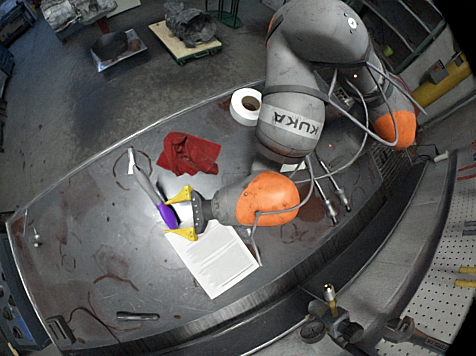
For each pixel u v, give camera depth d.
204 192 0.649
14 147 1.804
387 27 0.625
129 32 1.576
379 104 0.243
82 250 0.636
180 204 0.647
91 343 0.554
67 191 0.684
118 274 0.612
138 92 1.770
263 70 1.747
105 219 0.653
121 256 0.624
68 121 1.777
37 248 0.647
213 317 0.615
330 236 0.584
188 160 0.669
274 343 0.399
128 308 0.585
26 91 2.007
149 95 1.751
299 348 0.320
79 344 0.552
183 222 0.634
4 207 1.652
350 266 0.473
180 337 0.604
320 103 0.242
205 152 0.673
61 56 2.079
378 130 0.309
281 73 0.266
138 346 0.600
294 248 0.590
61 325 0.538
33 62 2.178
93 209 0.663
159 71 1.811
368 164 0.622
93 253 0.631
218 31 1.918
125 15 2.169
